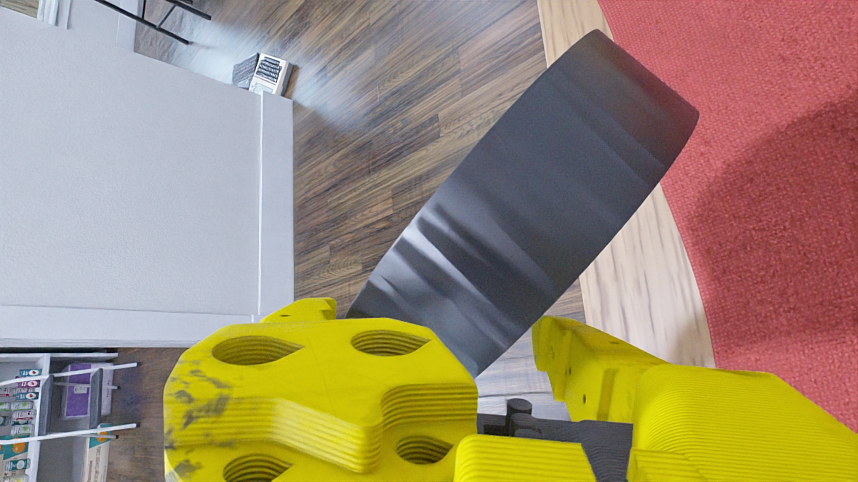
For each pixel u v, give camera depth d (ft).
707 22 0.713
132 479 10.690
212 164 6.712
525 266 0.269
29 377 10.542
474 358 0.292
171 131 6.459
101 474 11.972
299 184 7.245
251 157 7.113
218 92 7.021
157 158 6.264
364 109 6.320
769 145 0.638
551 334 0.352
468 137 4.971
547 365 0.357
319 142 6.999
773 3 0.656
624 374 0.250
